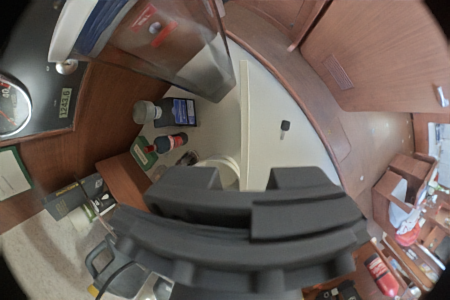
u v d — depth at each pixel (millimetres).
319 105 960
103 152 293
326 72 740
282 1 443
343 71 546
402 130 627
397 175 605
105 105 191
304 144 297
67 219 145
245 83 101
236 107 306
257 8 693
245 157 117
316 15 350
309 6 338
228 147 335
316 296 305
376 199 887
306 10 388
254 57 262
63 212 127
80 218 145
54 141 92
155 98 347
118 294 86
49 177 96
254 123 308
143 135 376
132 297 102
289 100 278
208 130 333
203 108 321
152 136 370
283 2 448
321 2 234
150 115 168
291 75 946
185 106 270
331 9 226
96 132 215
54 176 113
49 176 96
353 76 489
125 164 354
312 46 634
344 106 814
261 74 273
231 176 351
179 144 303
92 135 206
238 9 802
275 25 787
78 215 143
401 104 206
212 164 352
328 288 317
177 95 323
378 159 880
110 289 83
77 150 174
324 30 404
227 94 301
